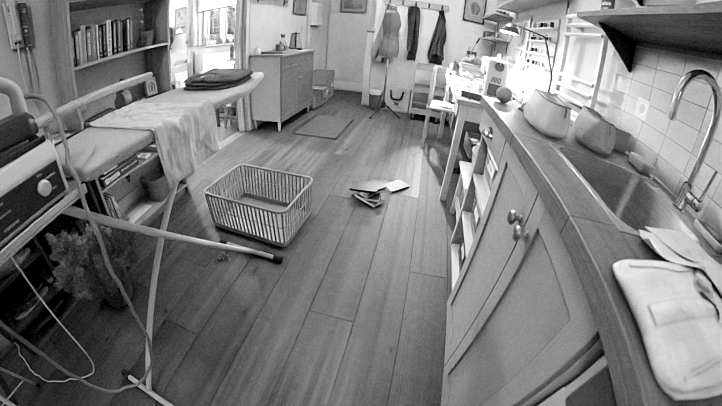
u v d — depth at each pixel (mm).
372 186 1959
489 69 1803
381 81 4000
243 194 1904
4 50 423
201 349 965
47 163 268
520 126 743
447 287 1400
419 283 1414
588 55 1072
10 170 198
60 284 650
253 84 929
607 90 934
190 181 2043
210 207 1546
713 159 351
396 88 3858
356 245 1620
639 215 570
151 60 1374
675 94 319
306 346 1069
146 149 1518
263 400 843
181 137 593
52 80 736
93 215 489
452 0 3132
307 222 1754
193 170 653
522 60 2136
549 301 398
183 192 1876
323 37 4435
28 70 575
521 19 2106
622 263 235
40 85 672
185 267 1323
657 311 165
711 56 308
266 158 2455
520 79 2239
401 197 2087
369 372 997
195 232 1562
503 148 800
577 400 242
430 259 1567
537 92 738
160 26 1237
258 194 1967
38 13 507
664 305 167
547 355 338
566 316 334
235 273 1348
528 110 769
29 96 242
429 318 1235
